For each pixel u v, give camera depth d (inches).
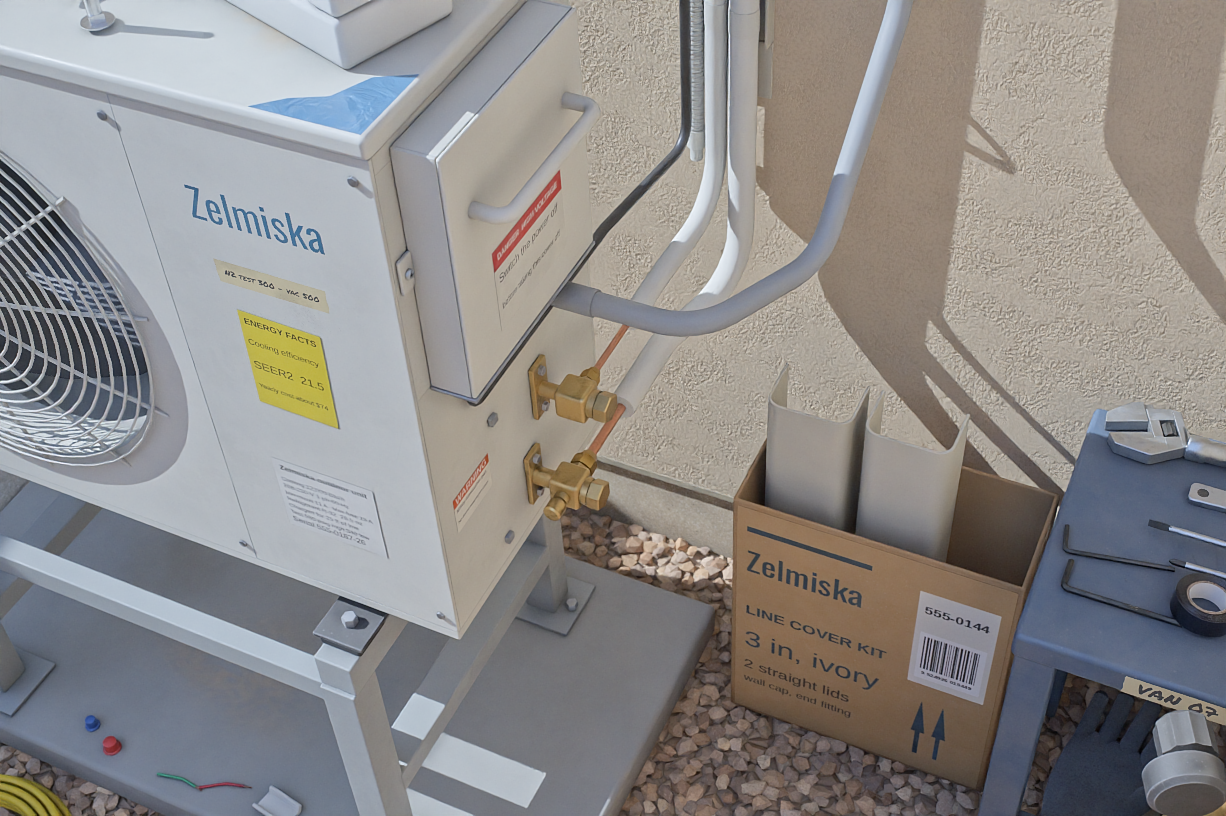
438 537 50.73
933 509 59.99
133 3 44.79
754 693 70.93
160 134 43.13
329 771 68.52
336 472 50.81
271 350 47.75
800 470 61.75
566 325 55.55
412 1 42.06
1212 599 52.69
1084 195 55.29
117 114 43.37
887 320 63.27
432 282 43.70
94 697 71.89
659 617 73.60
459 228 42.39
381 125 40.09
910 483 59.50
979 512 64.19
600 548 79.32
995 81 53.81
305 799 67.58
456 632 54.37
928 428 66.32
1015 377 62.31
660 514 78.92
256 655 58.37
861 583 62.32
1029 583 59.06
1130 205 54.75
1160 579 53.60
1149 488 56.52
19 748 71.85
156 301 48.74
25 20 44.41
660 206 64.54
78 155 45.43
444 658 66.23
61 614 75.42
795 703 70.03
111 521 79.53
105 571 77.21
